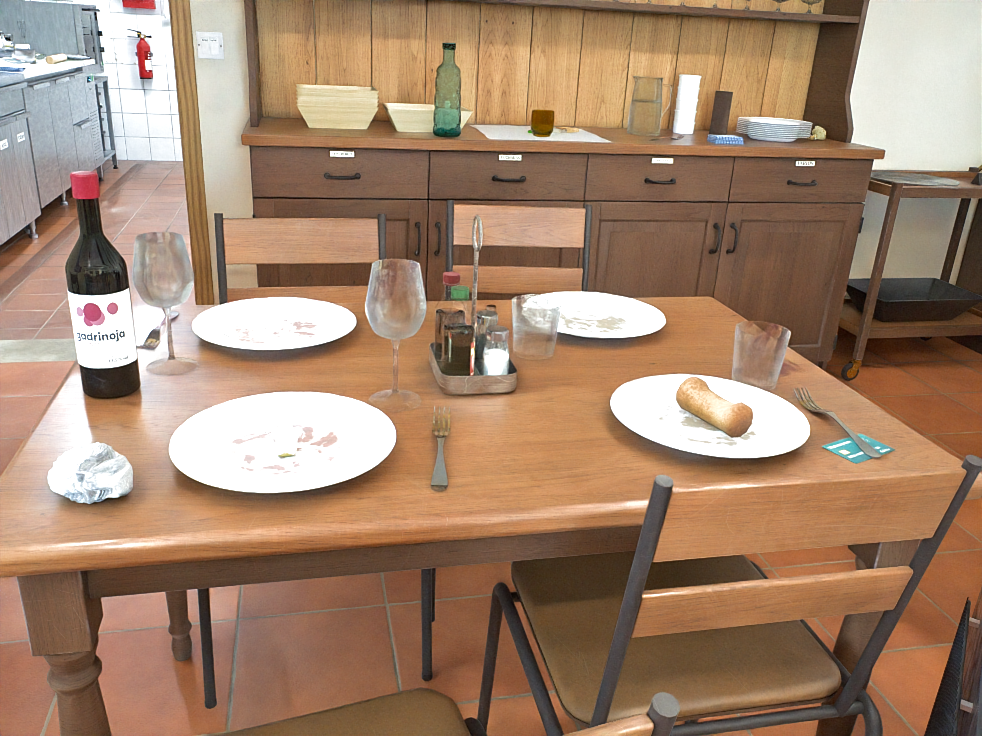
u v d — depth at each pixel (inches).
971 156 146.32
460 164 108.01
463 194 109.57
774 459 42.86
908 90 139.06
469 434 43.75
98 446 36.59
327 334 54.58
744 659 44.74
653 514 31.82
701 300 68.68
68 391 46.20
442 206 109.58
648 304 63.85
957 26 136.65
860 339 131.88
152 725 62.50
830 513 33.94
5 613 73.21
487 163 108.71
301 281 109.37
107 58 285.68
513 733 63.46
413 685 67.55
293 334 55.76
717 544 33.63
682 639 46.06
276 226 71.03
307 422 43.61
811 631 48.78
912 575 37.60
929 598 81.93
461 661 70.38
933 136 143.26
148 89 291.87
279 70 116.43
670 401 48.55
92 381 44.96
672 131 128.89
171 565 36.85
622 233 116.50
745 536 33.69
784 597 36.58
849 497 33.60
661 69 127.81
